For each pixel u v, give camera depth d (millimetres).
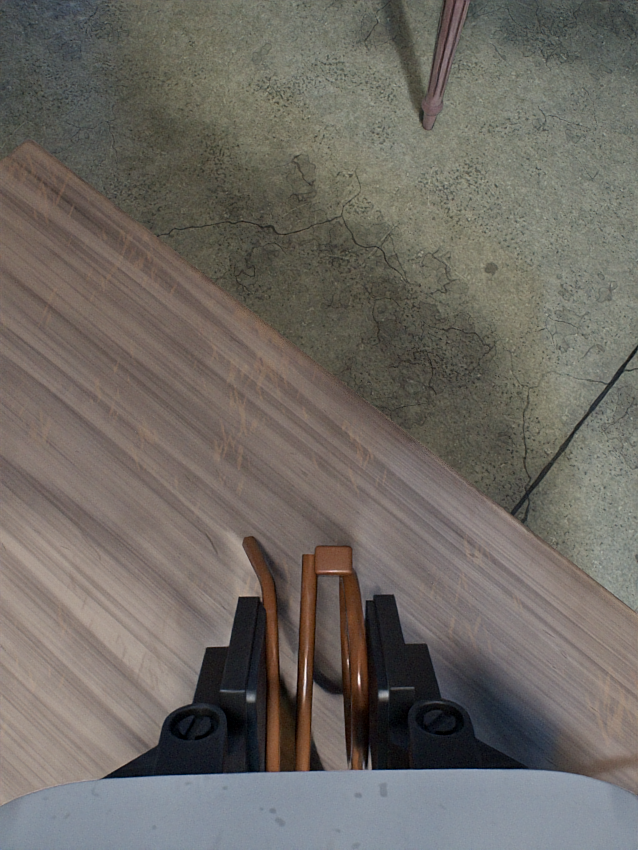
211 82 1307
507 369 1174
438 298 1205
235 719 141
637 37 1366
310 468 217
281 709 198
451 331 1189
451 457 1131
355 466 218
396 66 1330
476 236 1239
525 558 212
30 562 207
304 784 100
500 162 1281
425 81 1323
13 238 235
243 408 221
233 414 221
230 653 151
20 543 208
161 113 1286
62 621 203
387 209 1248
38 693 197
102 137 1268
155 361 225
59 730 195
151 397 221
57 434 217
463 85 1323
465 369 1172
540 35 1360
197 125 1281
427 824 93
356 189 1256
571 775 102
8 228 235
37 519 210
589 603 209
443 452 1133
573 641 206
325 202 1247
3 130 1266
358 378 1162
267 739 159
